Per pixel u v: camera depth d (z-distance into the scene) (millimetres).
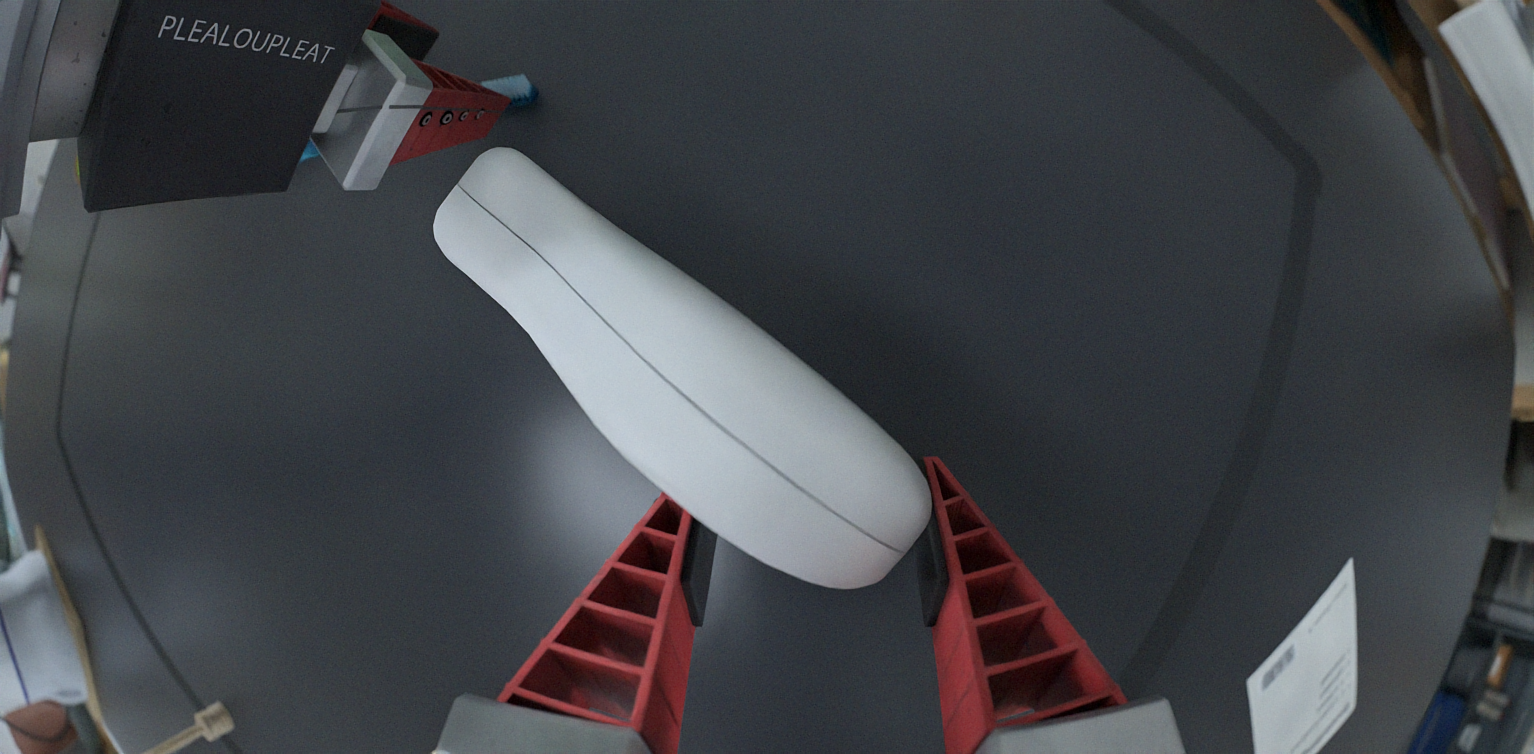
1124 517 185
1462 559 177
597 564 186
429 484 188
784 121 190
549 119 191
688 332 76
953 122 189
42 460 193
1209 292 187
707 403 73
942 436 186
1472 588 175
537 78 192
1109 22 191
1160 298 187
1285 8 191
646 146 190
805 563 78
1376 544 181
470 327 189
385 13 123
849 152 189
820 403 75
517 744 55
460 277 190
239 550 188
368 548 187
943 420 186
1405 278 185
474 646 186
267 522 188
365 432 188
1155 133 189
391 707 185
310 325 190
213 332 191
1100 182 188
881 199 189
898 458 83
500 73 192
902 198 189
